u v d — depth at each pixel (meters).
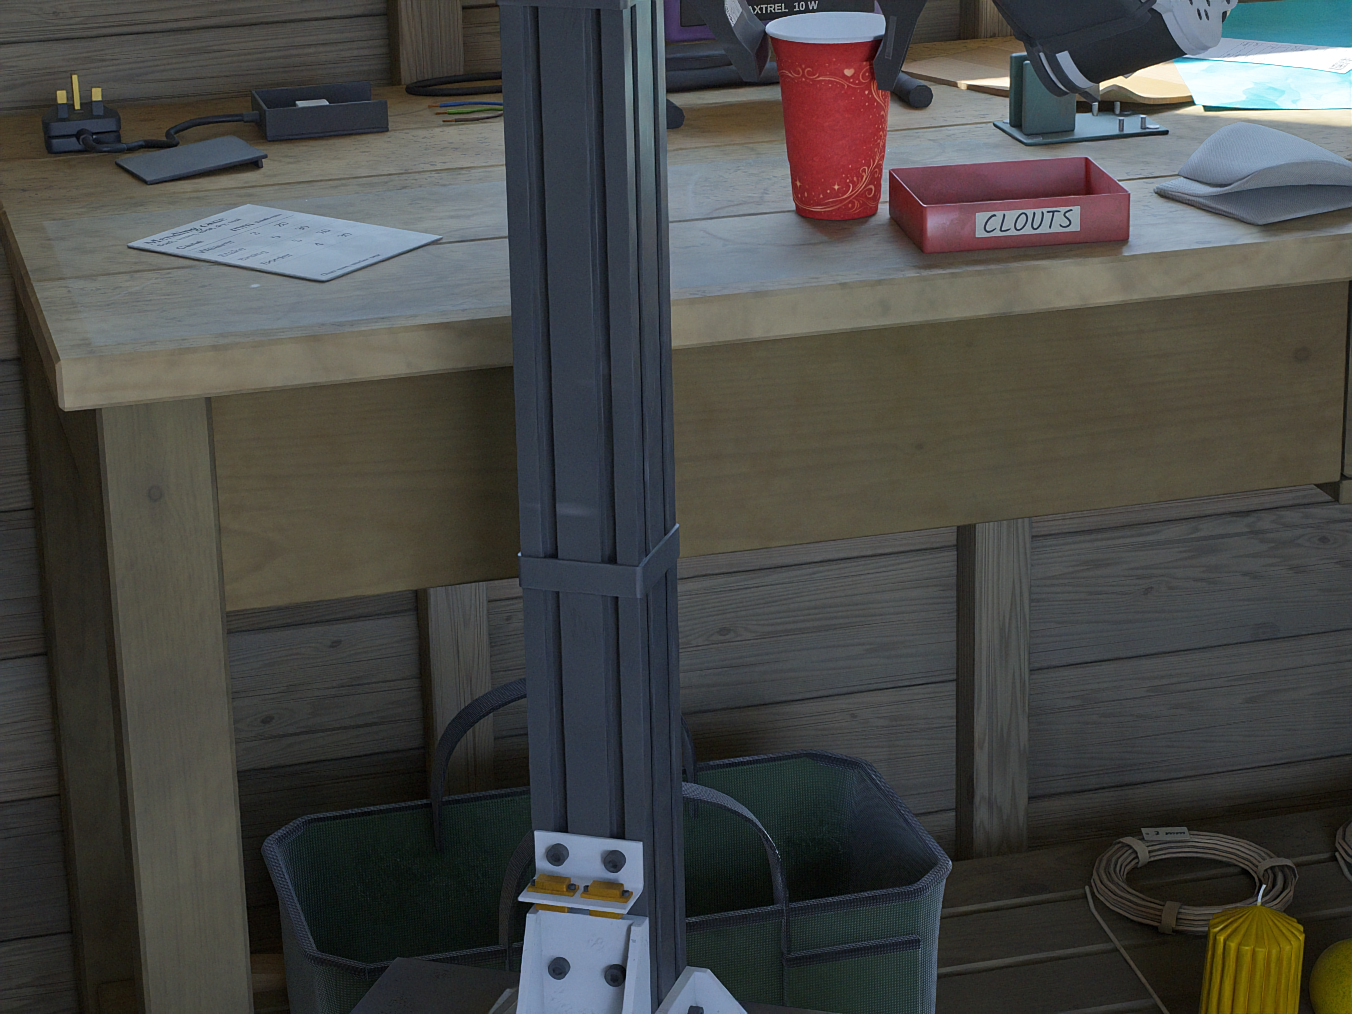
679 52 2.328
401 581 1.881
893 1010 2.226
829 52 1.948
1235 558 2.714
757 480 1.919
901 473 1.942
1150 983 2.398
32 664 2.474
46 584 2.337
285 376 1.800
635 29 1.581
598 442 1.637
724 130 2.214
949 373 1.930
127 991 2.420
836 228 1.978
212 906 1.902
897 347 1.916
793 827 2.420
